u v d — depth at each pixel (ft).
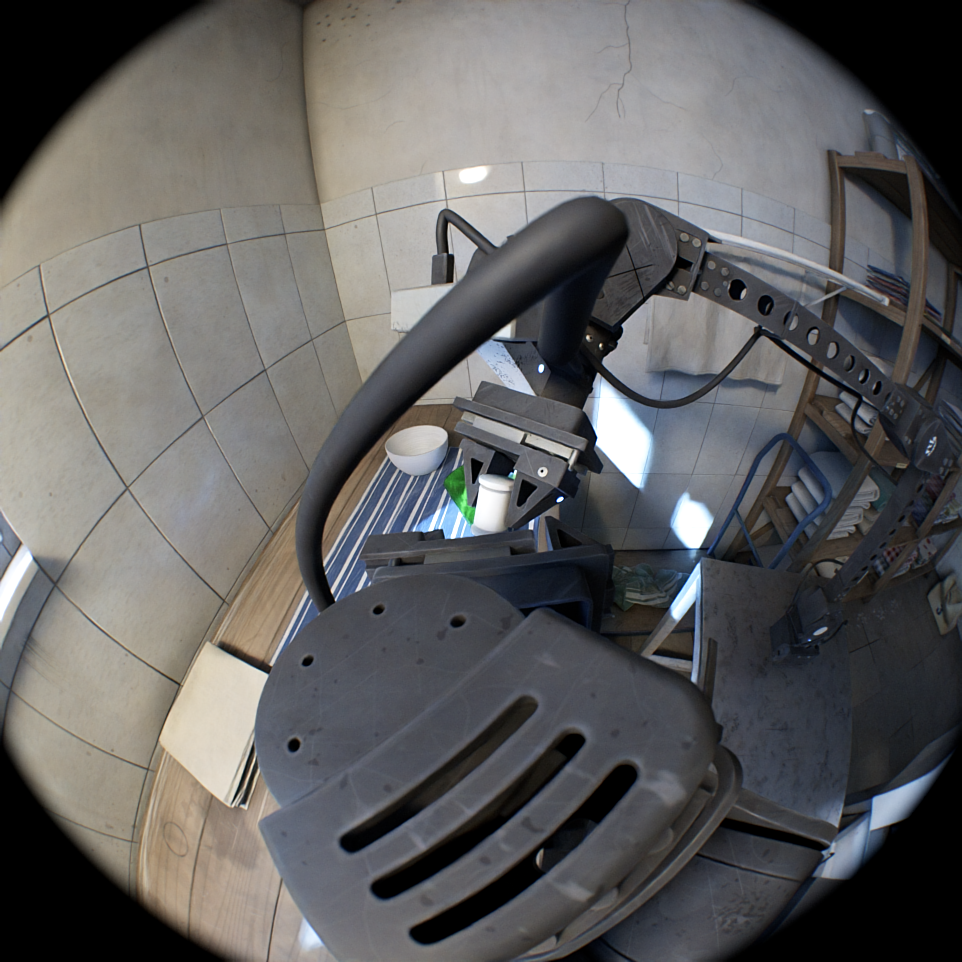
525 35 0.996
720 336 2.159
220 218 1.307
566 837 0.200
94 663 0.652
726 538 4.183
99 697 0.597
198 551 1.516
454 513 2.186
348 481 2.586
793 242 1.663
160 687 1.020
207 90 0.562
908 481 0.565
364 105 1.578
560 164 1.874
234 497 1.840
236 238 1.503
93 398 0.810
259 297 1.872
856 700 1.873
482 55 1.205
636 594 3.675
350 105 1.565
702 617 1.829
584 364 0.714
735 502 3.551
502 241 2.400
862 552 0.843
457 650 0.166
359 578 1.831
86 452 0.797
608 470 3.764
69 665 0.493
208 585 1.566
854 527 2.394
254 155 1.317
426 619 0.192
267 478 2.162
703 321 2.087
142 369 1.086
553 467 0.632
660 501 3.935
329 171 2.030
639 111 1.372
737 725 1.186
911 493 0.541
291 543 2.093
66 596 0.603
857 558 0.874
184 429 1.425
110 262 0.690
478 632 0.174
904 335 0.900
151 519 1.202
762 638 1.558
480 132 1.764
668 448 3.428
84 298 0.614
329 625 0.206
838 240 1.311
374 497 2.391
